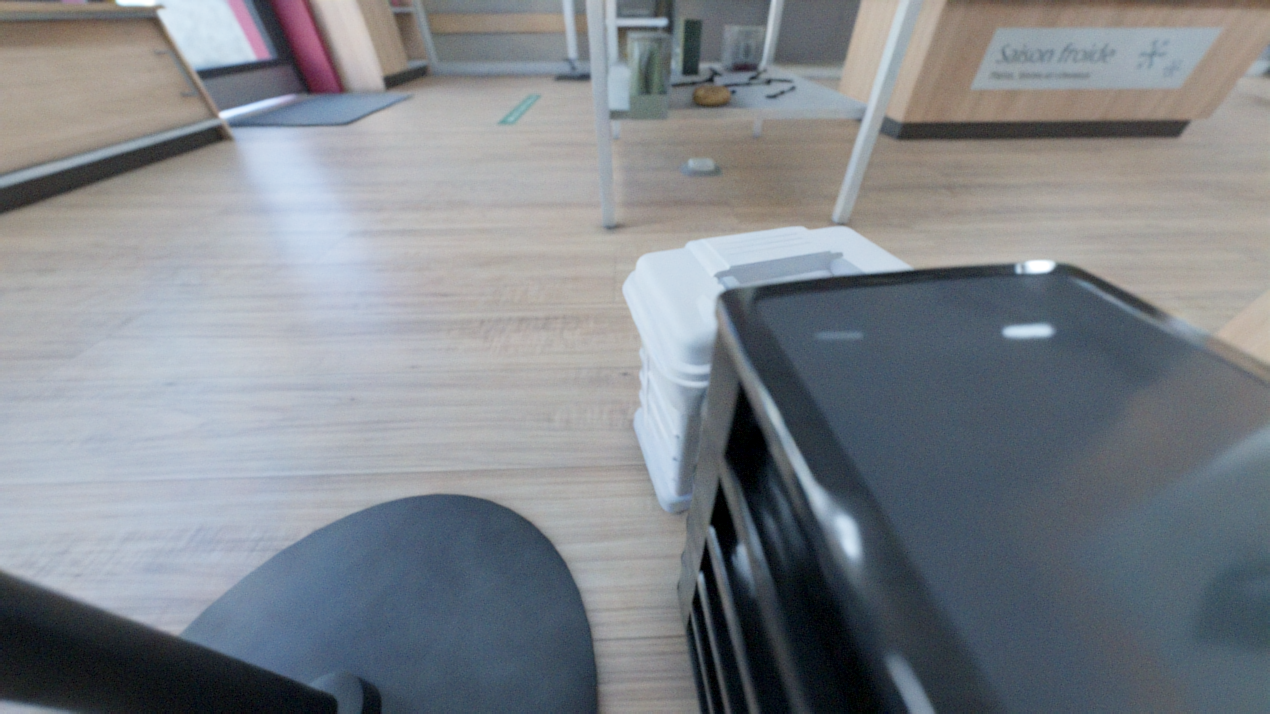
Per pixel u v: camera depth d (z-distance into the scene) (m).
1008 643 0.082
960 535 0.098
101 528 0.457
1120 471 0.112
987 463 0.114
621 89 1.151
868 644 0.087
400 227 1.080
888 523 0.100
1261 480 0.110
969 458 0.115
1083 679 0.077
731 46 1.426
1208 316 0.768
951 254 0.961
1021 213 1.152
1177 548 0.096
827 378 0.140
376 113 2.239
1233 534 0.098
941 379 0.139
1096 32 1.528
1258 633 0.083
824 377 0.140
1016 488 0.108
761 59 3.123
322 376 0.644
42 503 0.480
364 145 1.721
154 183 1.351
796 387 0.135
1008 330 0.160
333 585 0.399
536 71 3.494
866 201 1.223
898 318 0.167
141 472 0.512
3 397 0.610
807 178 1.387
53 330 0.736
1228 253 0.964
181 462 0.523
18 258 0.948
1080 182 1.355
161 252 0.971
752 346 0.152
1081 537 0.098
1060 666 0.079
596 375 0.646
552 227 1.080
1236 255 0.957
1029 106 1.685
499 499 0.483
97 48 1.354
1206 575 0.091
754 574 0.160
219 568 0.424
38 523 0.461
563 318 0.764
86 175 1.331
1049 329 0.161
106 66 1.376
